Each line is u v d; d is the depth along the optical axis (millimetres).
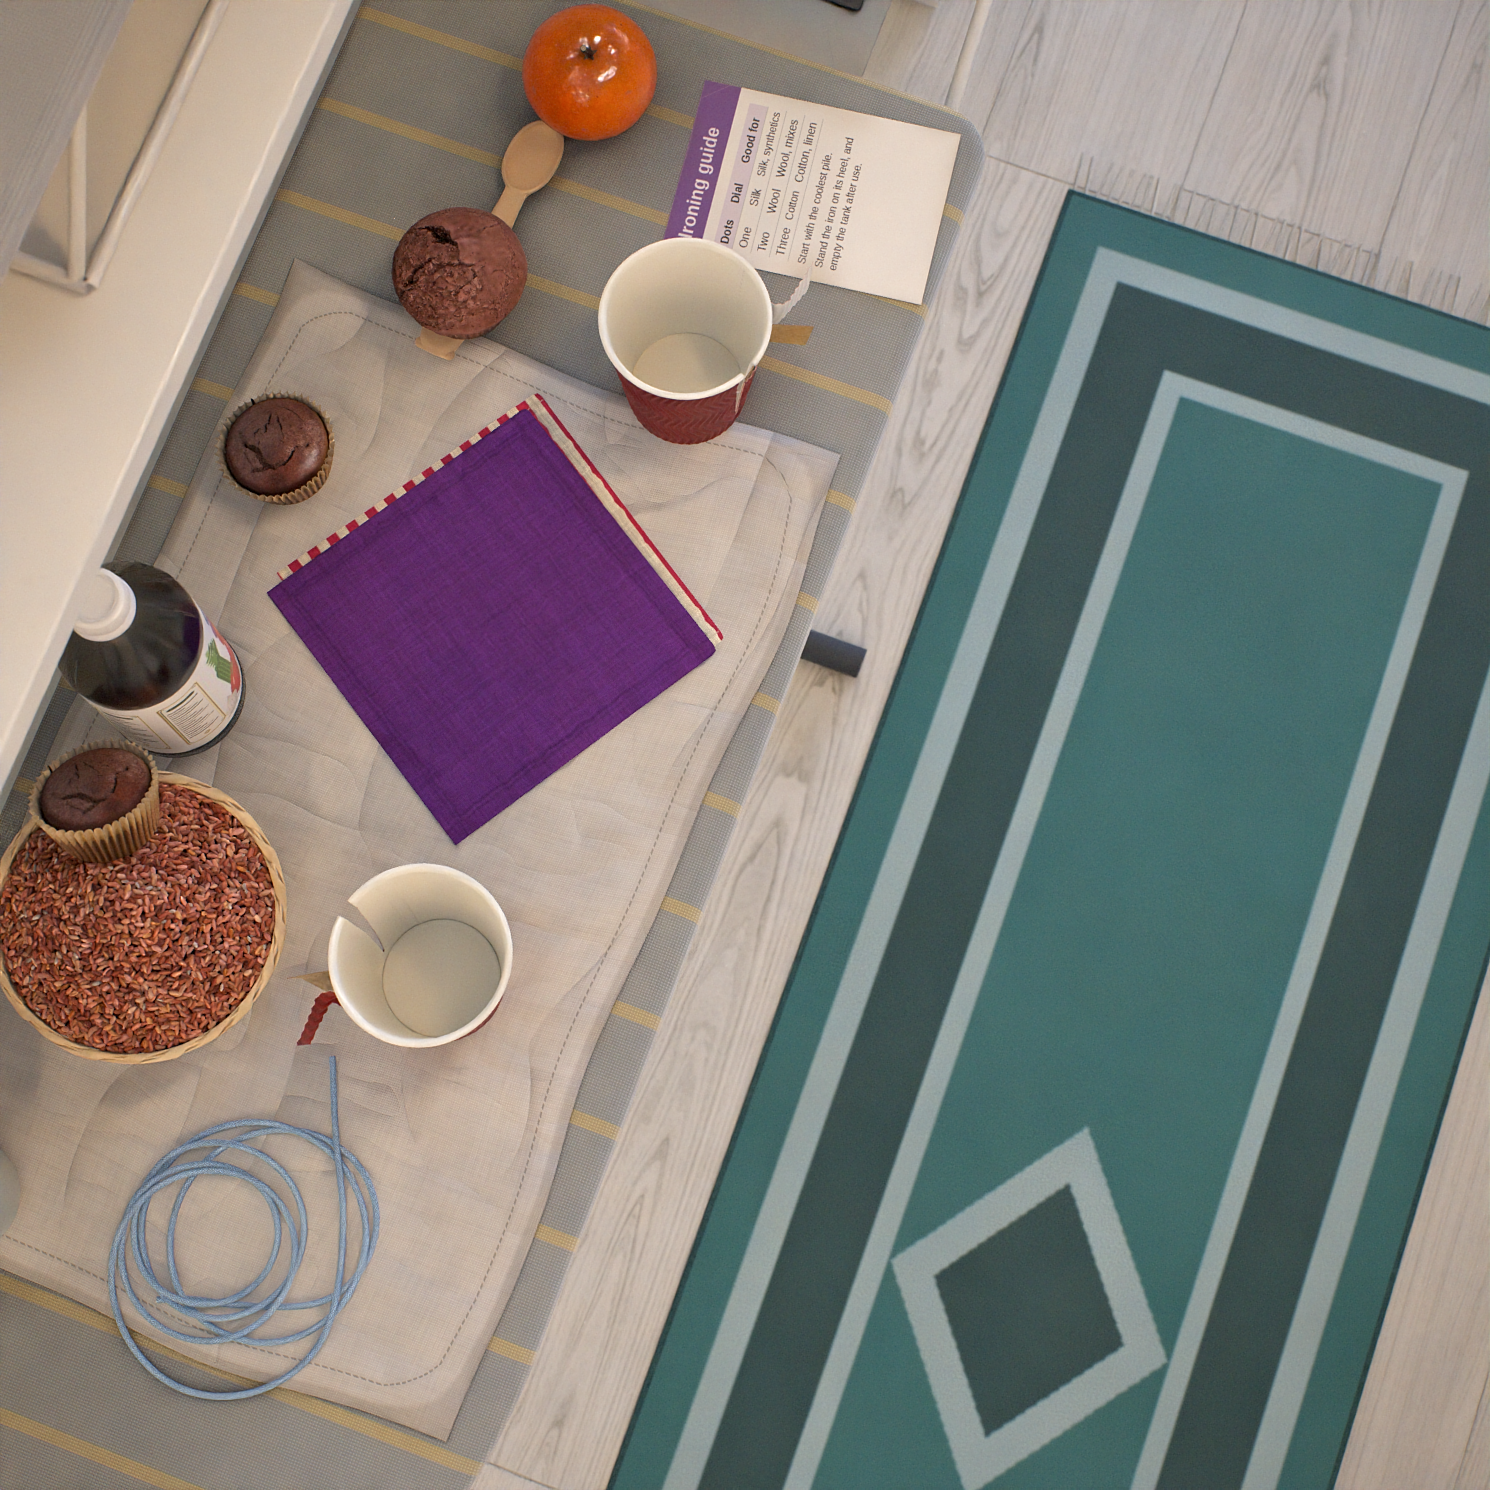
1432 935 2124
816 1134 2092
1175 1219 2073
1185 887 2135
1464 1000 2111
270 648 1287
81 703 1281
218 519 1302
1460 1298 2063
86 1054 1179
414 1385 1204
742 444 1309
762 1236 2073
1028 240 2275
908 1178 2083
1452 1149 2090
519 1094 1234
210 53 899
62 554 857
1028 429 2229
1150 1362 2048
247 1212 1223
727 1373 2049
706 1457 2034
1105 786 2156
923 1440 2036
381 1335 1209
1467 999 2112
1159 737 2165
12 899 1194
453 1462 1197
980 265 2270
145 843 1183
